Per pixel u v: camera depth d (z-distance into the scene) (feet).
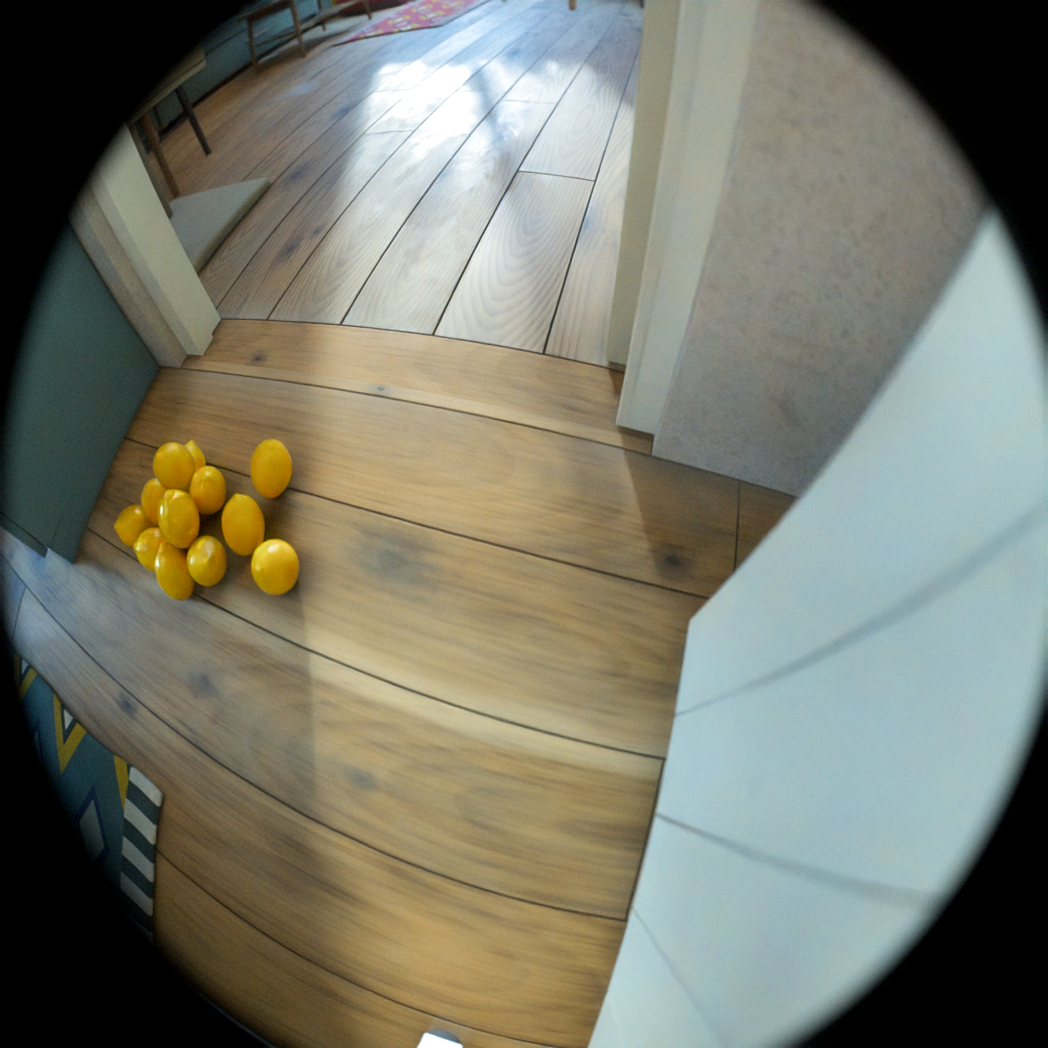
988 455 0.311
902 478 0.484
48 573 1.881
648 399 1.949
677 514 1.981
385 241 2.756
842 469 0.667
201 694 1.679
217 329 2.541
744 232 1.091
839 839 0.423
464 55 4.585
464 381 2.263
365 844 1.490
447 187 3.001
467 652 1.777
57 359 1.548
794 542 0.827
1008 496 0.275
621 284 1.877
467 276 2.571
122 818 1.364
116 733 1.560
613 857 1.469
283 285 2.654
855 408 1.452
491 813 1.544
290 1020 1.108
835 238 0.982
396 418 2.190
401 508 2.011
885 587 0.489
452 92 3.907
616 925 1.359
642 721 1.665
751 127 0.831
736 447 1.869
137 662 1.713
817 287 1.137
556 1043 1.144
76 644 1.720
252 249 2.880
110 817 1.356
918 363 0.455
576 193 2.927
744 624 1.019
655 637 1.786
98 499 2.077
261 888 1.367
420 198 2.955
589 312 2.436
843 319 1.184
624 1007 0.878
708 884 0.757
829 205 0.912
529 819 1.535
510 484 2.045
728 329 1.396
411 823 1.524
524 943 1.339
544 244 2.680
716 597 1.300
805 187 0.903
